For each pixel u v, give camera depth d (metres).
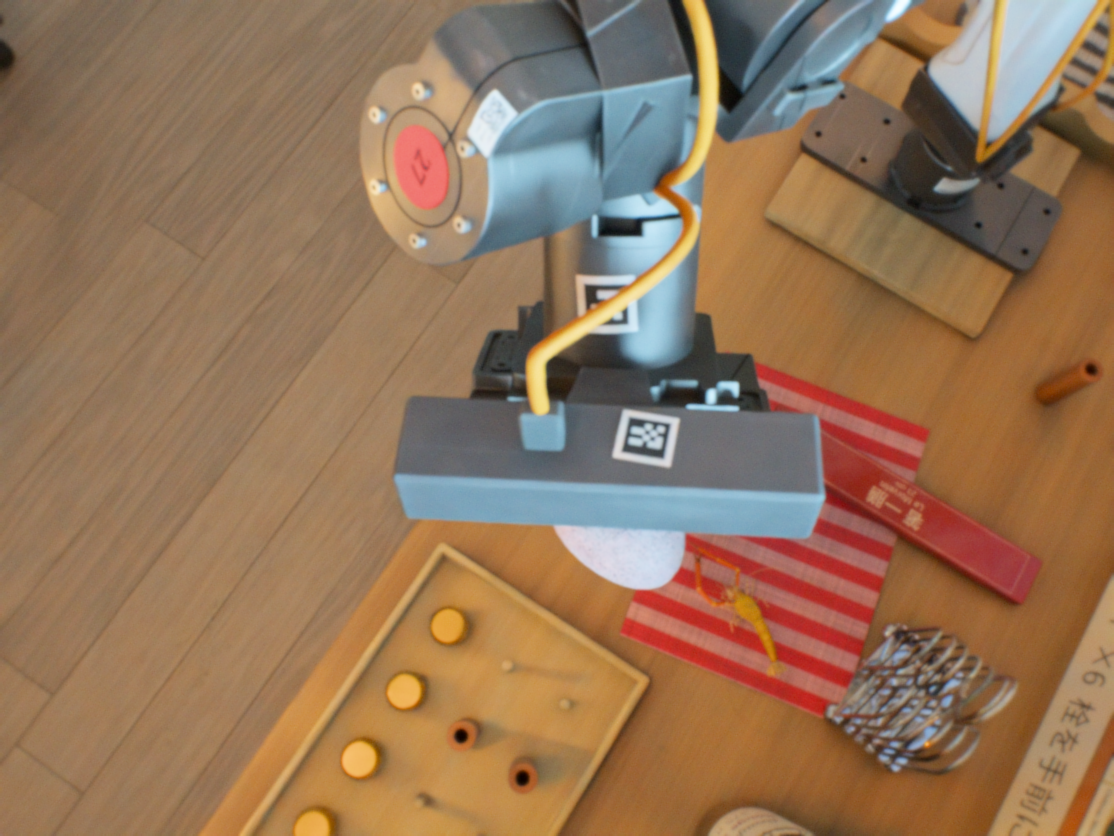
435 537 0.711
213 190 1.644
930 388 0.757
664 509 0.294
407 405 0.305
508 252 1.638
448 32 0.266
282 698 1.438
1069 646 0.710
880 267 0.768
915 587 0.717
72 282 1.591
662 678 0.692
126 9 1.727
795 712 0.690
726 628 0.702
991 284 0.768
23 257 1.599
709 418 0.298
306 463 1.530
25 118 1.664
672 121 0.292
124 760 1.408
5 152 1.646
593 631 0.699
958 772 0.684
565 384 0.356
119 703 1.426
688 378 0.354
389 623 0.677
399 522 1.512
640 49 0.281
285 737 0.671
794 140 0.809
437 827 0.656
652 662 0.695
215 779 1.406
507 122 0.261
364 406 1.558
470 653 0.686
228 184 1.648
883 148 0.784
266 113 1.686
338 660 0.686
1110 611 0.686
